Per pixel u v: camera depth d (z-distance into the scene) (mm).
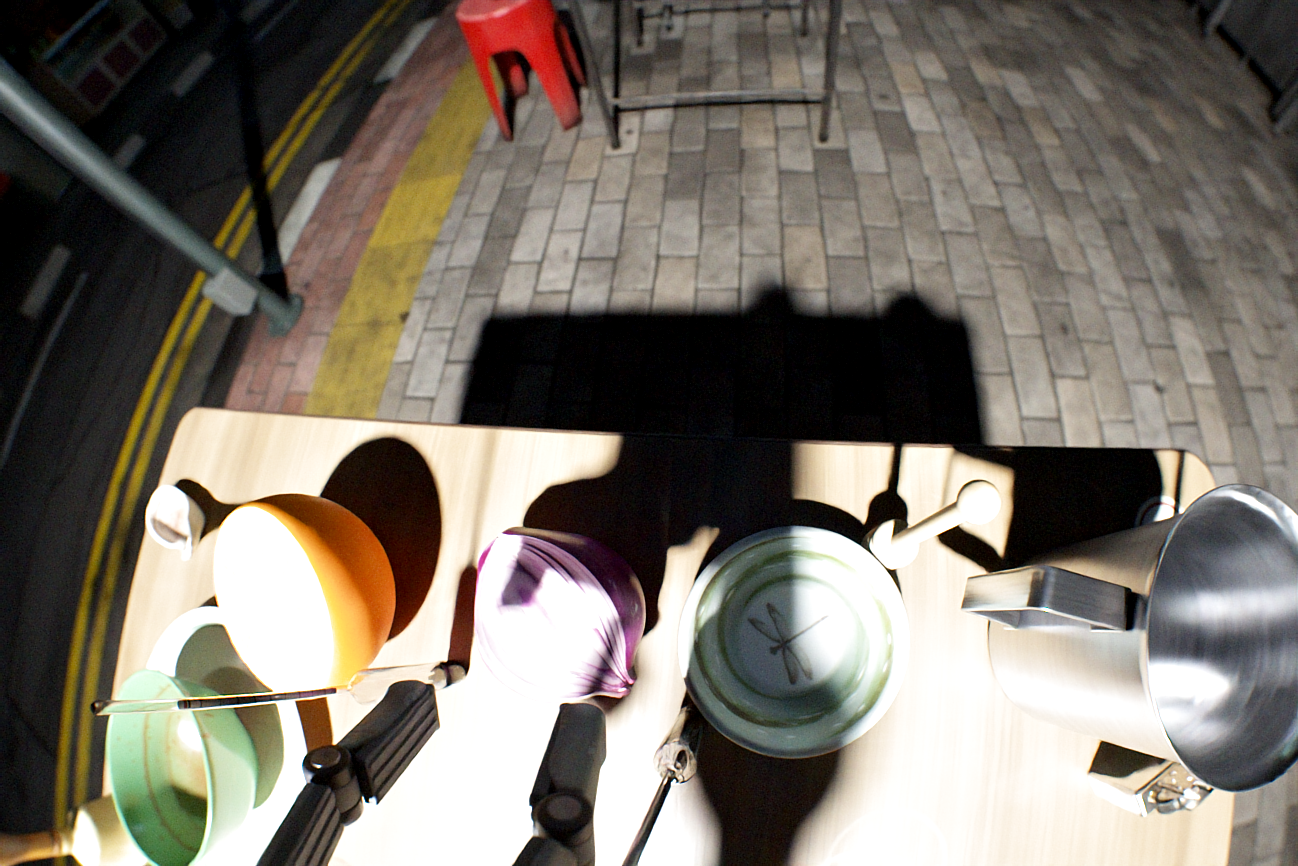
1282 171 986
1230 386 815
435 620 237
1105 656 108
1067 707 127
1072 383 919
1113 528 190
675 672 209
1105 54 1328
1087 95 1249
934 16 1526
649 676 210
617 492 247
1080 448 209
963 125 1263
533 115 1606
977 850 150
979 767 165
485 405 1164
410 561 252
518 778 199
